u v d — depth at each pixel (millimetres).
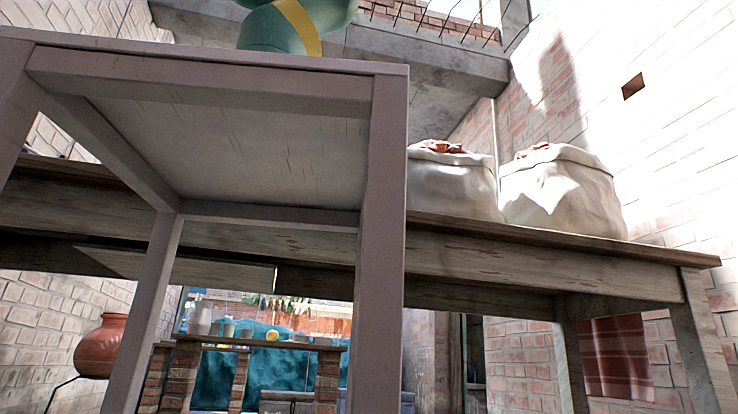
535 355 2368
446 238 1073
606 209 1253
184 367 2109
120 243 1046
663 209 1690
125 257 1077
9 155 349
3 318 1724
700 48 1642
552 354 2228
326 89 368
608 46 2141
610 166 2004
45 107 407
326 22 658
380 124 355
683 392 1516
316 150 516
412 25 3123
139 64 366
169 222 671
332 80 372
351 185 607
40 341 2006
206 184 635
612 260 1172
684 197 1608
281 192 647
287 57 377
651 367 1646
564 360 1620
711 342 1133
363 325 288
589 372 1640
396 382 275
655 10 1886
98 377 1994
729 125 1489
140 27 2596
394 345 284
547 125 2573
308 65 375
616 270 1162
